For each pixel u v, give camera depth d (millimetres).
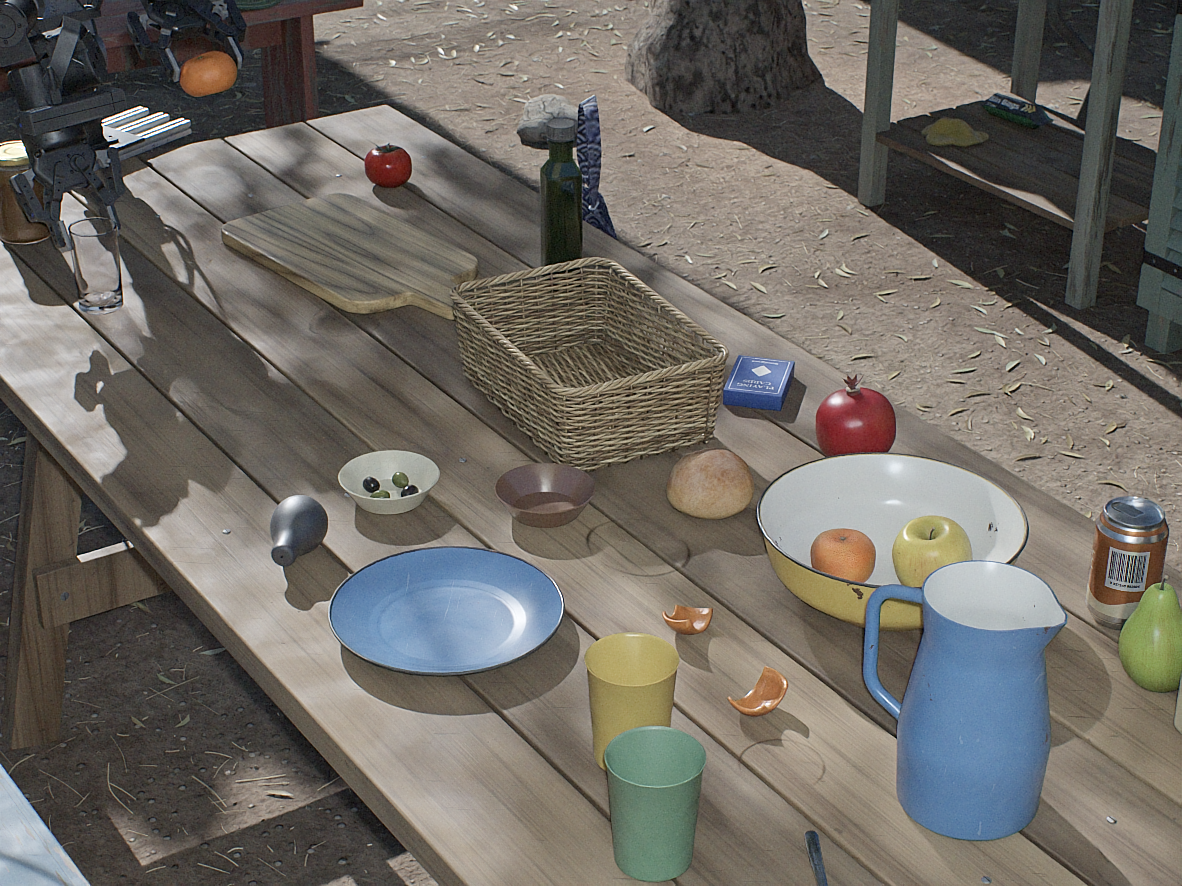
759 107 5499
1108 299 4464
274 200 2922
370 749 1819
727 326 2569
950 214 4882
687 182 5052
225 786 2999
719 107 5468
